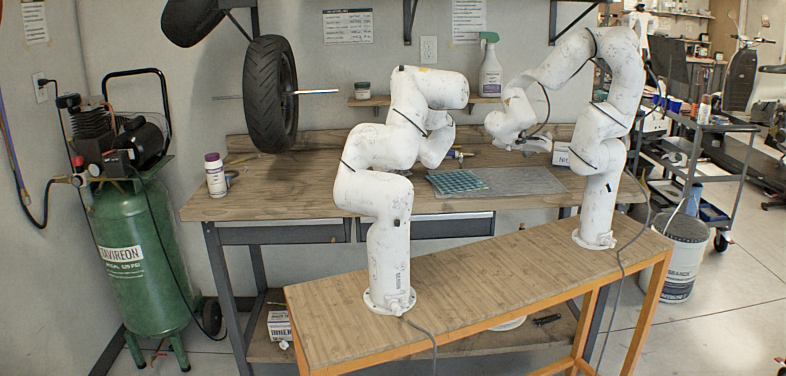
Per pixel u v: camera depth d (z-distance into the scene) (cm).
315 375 87.0
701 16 556.6
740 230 279.9
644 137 487.3
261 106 135.2
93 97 154.8
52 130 154.7
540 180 152.2
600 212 118.5
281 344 173.4
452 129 137.2
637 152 277.2
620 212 142.1
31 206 141.1
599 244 121.2
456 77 101.6
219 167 144.5
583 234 123.9
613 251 119.8
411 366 190.3
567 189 145.3
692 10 575.9
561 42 109.5
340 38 177.5
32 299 137.1
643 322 132.8
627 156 278.5
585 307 160.3
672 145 286.0
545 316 187.0
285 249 213.8
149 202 160.9
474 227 146.9
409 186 92.5
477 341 175.6
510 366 186.6
